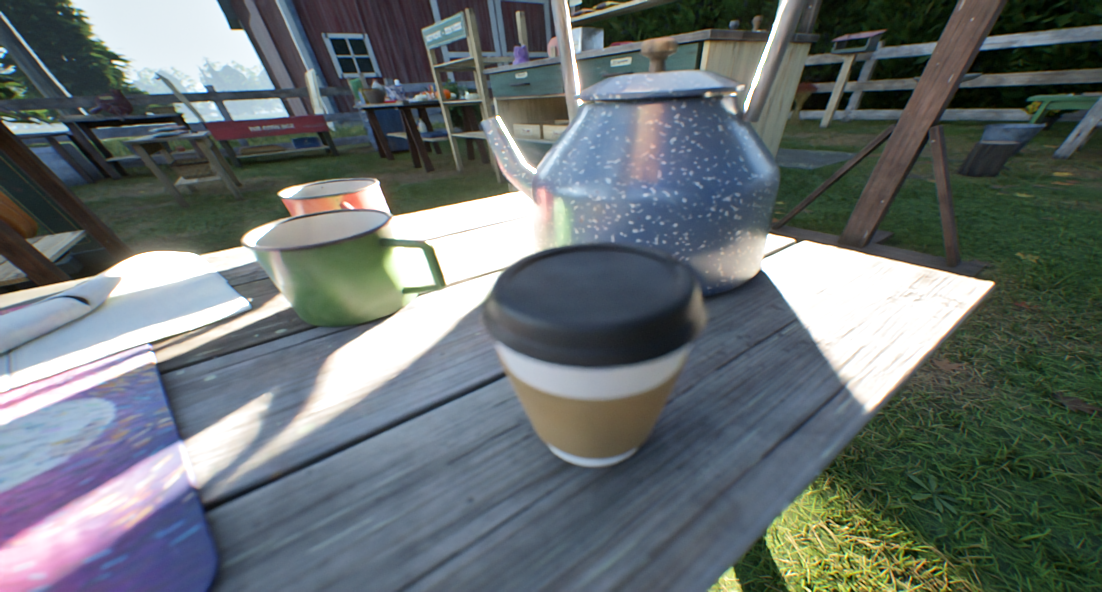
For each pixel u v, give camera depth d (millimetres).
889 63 5193
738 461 150
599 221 232
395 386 201
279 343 244
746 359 205
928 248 1375
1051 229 1486
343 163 4374
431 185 2908
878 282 272
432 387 198
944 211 1136
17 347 249
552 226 262
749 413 171
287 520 138
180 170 2730
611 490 142
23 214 1637
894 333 218
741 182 216
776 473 144
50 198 1464
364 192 354
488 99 2463
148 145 2632
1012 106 4727
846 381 186
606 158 222
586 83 1527
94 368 226
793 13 189
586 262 121
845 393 179
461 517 136
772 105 1445
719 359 206
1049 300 1033
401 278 267
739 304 256
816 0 1292
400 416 182
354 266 233
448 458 158
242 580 121
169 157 3046
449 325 252
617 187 218
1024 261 1252
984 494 559
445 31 2399
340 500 144
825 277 284
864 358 200
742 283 267
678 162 211
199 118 4190
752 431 162
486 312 108
